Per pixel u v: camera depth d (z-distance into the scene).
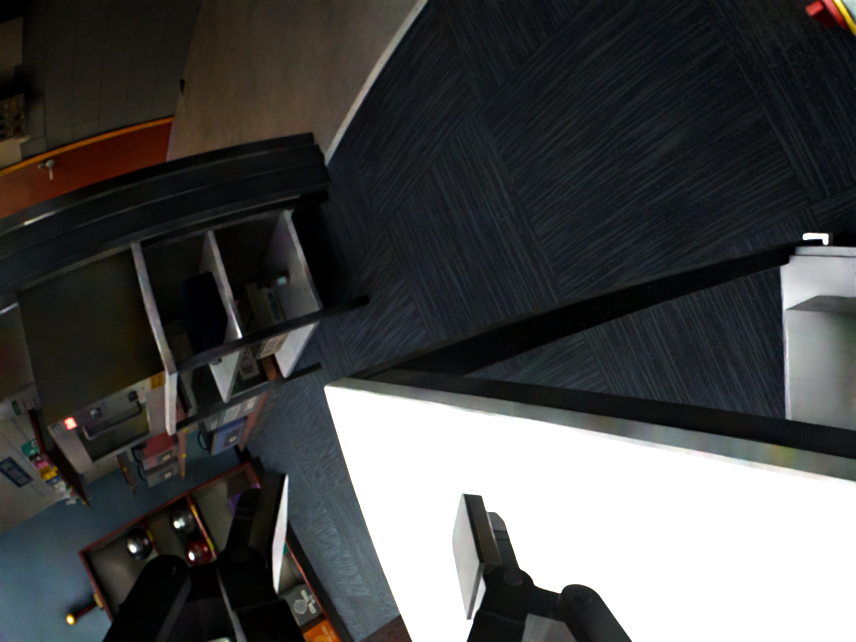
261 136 1.939
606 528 0.219
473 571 0.161
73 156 2.223
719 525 0.186
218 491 3.570
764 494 0.171
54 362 1.050
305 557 3.772
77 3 1.250
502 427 0.232
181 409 2.031
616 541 0.219
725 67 0.872
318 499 3.040
